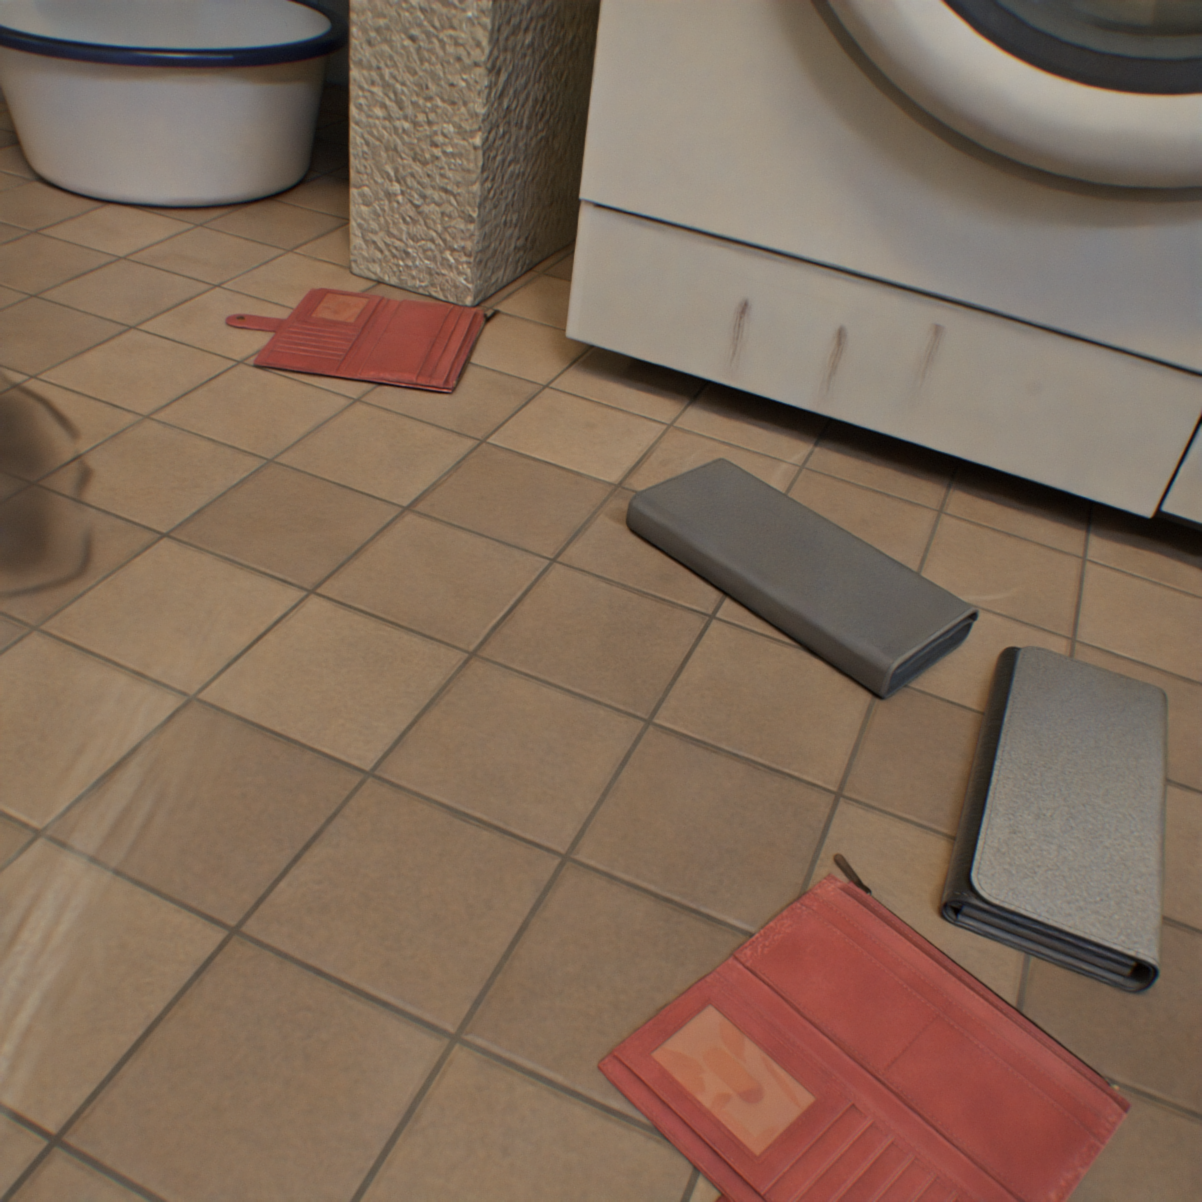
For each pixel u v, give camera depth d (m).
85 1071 0.390
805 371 0.779
